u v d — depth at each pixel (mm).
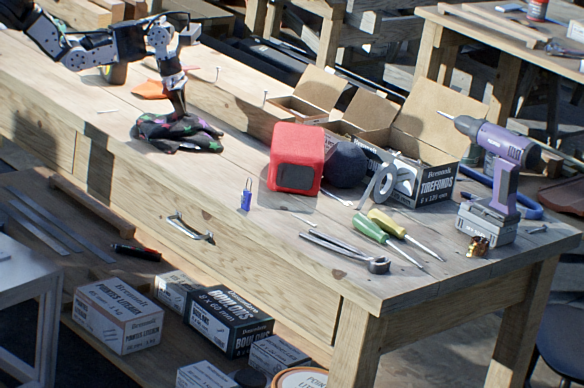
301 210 2695
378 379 3742
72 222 3902
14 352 3548
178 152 2886
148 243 3857
